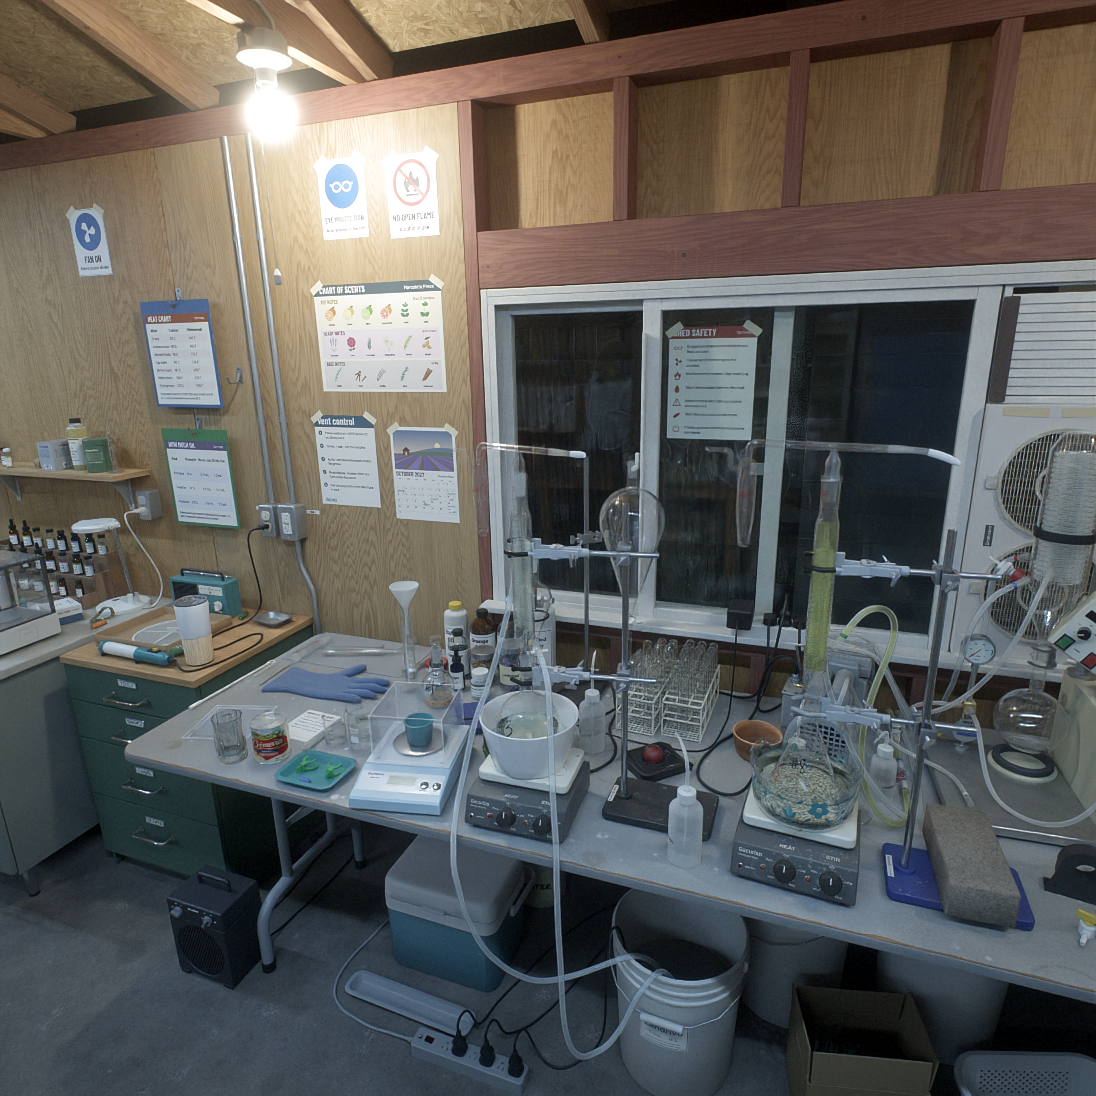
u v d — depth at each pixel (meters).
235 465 2.342
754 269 1.641
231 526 2.383
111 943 2.039
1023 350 1.520
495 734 1.318
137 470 2.458
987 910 1.089
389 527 2.192
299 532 2.272
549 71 1.682
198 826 2.113
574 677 1.330
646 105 1.709
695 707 1.620
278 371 2.163
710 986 1.473
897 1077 1.420
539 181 1.844
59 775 2.247
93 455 2.408
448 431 2.030
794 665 1.623
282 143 1.974
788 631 1.782
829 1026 1.607
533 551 1.277
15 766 2.117
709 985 1.471
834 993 1.572
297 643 2.342
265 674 2.030
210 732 1.727
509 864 1.923
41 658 2.148
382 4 1.726
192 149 2.080
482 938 1.804
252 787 1.515
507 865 1.919
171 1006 1.839
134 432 2.462
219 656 2.097
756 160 1.659
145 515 2.480
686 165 1.713
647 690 1.699
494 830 1.358
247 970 1.920
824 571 1.113
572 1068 1.662
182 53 1.973
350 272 2.006
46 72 2.112
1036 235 1.442
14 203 2.376
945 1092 1.594
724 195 1.702
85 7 1.743
